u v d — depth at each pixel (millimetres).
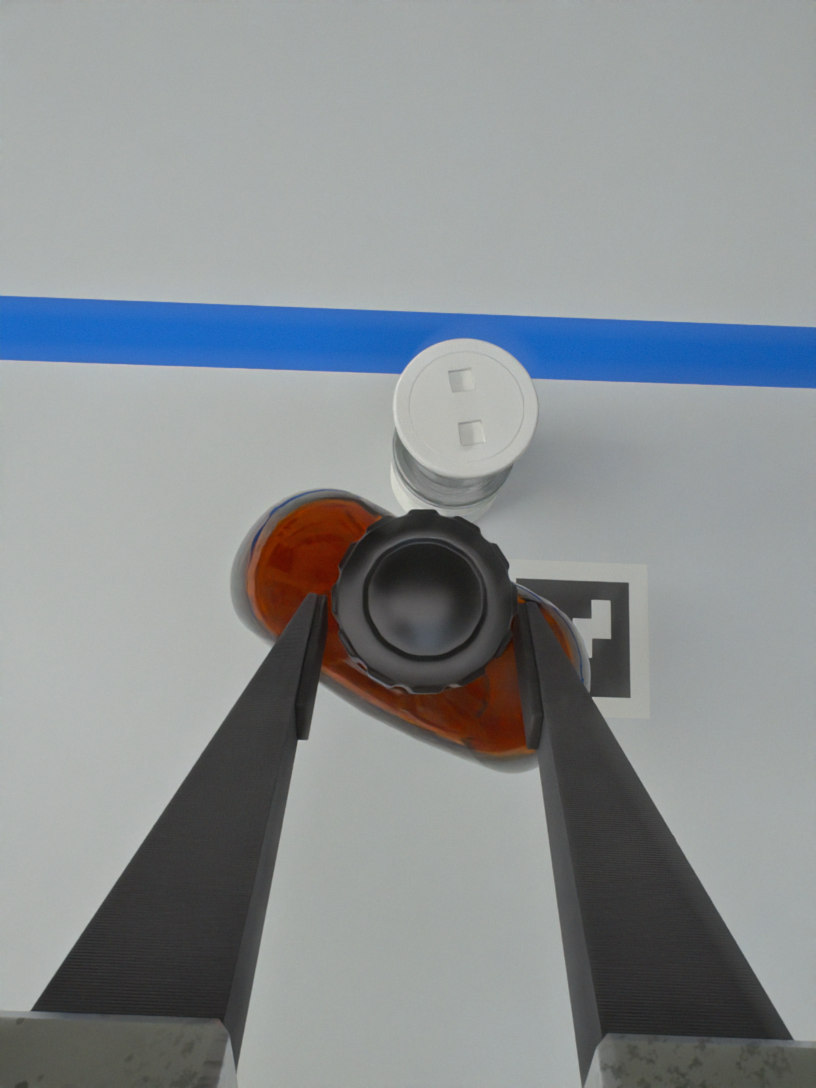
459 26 403
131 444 356
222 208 379
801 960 331
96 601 343
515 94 398
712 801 341
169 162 382
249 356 366
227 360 365
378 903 327
